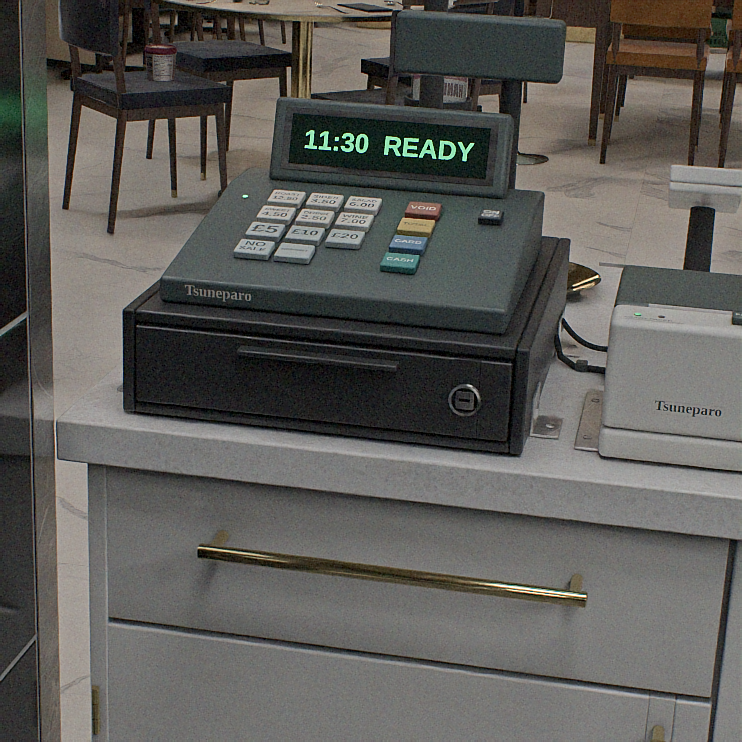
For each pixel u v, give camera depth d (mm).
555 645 1478
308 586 1509
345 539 1487
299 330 1437
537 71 1669
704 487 1393
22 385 1405
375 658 1520
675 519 1394
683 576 1433
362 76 9088
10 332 1368
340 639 1519
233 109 7981
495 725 1514
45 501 1482
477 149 1644
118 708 1589
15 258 1362
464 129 1646
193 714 1575
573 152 7329
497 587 1423
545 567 1457
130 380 1484
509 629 1482
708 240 1888
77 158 6787
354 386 1441
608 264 2336
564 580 1457
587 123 8017
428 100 2171
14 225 1353
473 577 1433
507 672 1506
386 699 1528
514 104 1690
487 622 1484
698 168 1816
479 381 1417
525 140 7546
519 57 1669
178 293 1480
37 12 1350
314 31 10744
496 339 1424
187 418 1496
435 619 1494
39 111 1376
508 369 1408
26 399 1417
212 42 6751
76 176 6474
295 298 1459
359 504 1473
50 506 1495
